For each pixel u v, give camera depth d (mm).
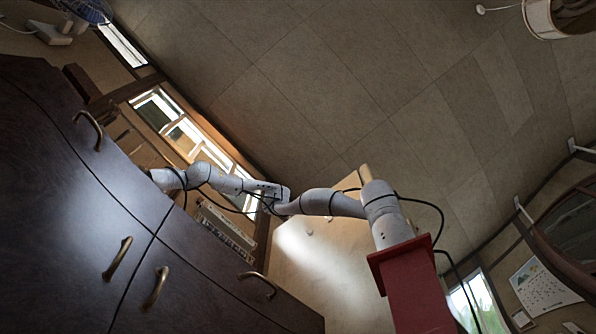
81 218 440
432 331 399
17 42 989
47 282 305
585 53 1908
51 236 351
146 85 1809
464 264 2920
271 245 1768
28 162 377
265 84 2180
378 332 819
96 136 594
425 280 504
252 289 738
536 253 2106
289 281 1370
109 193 546
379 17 1940
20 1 1163
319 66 2121
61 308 300
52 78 521
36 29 1078
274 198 1099
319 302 1122
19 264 292
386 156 2428
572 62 1939
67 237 383
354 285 1062
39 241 328
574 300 1649
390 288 527
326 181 2528
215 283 652
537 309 1756
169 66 2095
